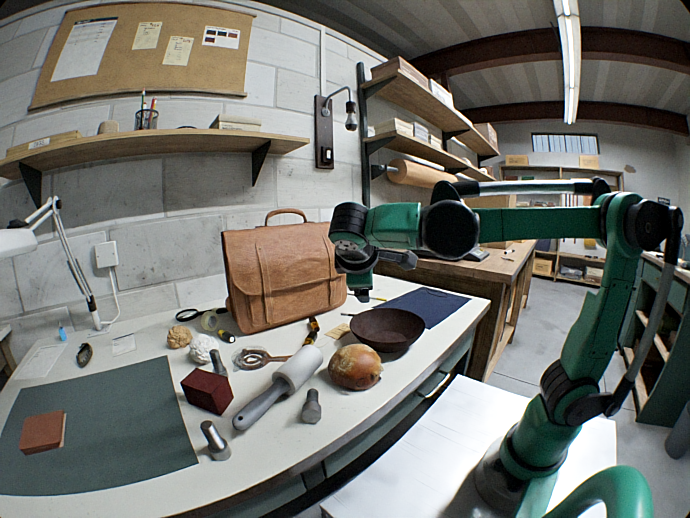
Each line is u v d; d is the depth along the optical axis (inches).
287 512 23.58
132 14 12.58
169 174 26.03
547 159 121.50
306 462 9.85
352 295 34.52
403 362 18.29
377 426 16.08
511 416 13.90
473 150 91.02
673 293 16.72
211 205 31.05
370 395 14.77
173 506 5.24
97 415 8.45
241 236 21.66
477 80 92.51
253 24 27.10
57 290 16.14
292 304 24.93
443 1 42.80
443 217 7.40
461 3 41.50
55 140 10.01
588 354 5.78
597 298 5.80
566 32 26.03
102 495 3.60
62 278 16.73
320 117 39.80
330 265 26.65
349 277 12.60
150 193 24.73
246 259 21.29
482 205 52.14
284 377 14.45
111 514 2.93
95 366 13.42
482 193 8.87
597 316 5.65
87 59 11.26
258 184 35.47
